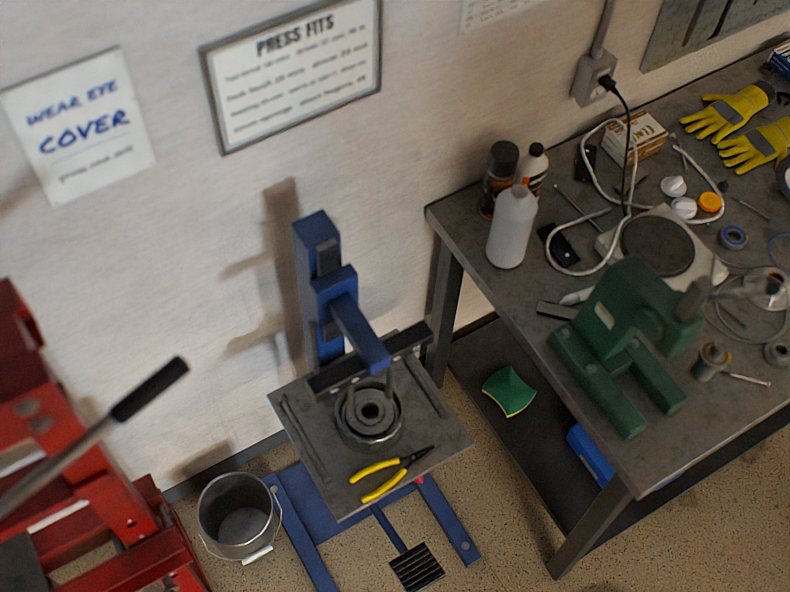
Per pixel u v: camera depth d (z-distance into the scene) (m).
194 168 1.458
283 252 1.801
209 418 2.215
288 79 1.400
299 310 2.027
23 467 1.345
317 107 1.491
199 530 2.459
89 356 1.720
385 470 1.789
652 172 2.010
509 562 2.422
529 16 1.618
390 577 2.397
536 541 2.454
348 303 1.603
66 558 1.683
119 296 1.621
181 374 1.087
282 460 2.573
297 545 2.406
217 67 1.299
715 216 1.931
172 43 1.229
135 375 1.867
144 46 1.206
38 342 1.115
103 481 1.338
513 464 2.575
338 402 1.805
